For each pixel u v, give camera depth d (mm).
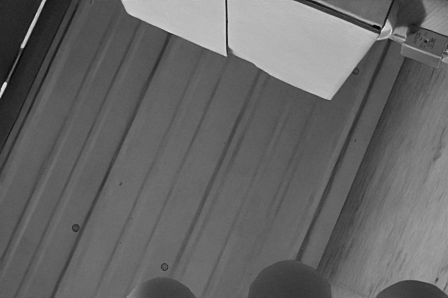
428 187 1220
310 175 1963
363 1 600
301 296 144
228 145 1952
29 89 1957
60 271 1930
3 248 1933
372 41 623
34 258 1929
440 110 1358
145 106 1953
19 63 1962
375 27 632
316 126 1975
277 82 1984
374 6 600
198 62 1982
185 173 1955
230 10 700
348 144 1972
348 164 1967
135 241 1940
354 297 1443
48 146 1959
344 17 603
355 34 623
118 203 1949
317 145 1970
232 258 1940
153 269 1935
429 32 1035
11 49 1902
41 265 1931
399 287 134
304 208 1954
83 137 1963
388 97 1952
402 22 1054
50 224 1937
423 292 131
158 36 1990
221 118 1973
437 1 936
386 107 1918
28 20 1938
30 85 1955
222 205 1952
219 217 1949
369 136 1975
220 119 1973
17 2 1791
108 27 1987
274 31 711
